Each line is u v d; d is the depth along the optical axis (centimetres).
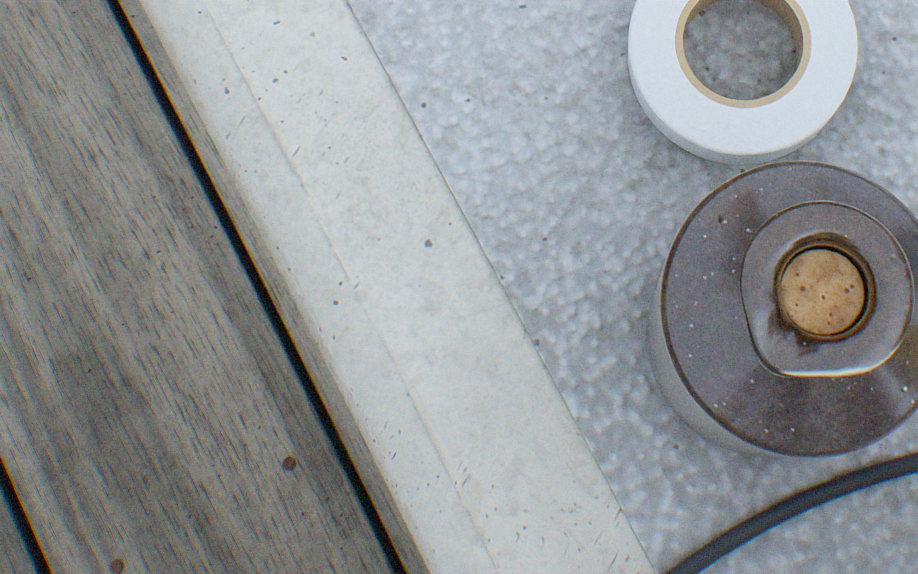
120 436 107.1
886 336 35.8
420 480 50.0
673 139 51.7
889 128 52.4
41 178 111.4
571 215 51.6
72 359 108.3
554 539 49.2
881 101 52.6
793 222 36.5
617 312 50.8
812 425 38.2
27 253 110.1
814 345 35.8
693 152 51.8
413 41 53.0
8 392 107.7
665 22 51.3
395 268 51.2
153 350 108.5
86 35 113.9
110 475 106.5
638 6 51.4
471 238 51.5
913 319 38.6
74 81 113.1
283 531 105.6
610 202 51.7
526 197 51.7
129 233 110.4
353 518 105.8
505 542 49.2
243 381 108.0
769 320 35.8
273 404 107.6
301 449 106.9
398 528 105.7
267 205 52.2
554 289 51.0
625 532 49.3
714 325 38.5
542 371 50.5
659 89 50.7
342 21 53.3
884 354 35.7
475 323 50.8
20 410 107.5
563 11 53.3
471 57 52.9
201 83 53.3
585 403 50.1
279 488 106.3
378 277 51.2
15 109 112.6
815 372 35.4
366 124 52.4
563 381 50.3
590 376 50.3
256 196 52.5
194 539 105.5
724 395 38.4
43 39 113.8
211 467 106.6
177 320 109.0
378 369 50.6
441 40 53.0
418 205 51.7
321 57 53.0
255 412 107.5
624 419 50.0
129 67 113.4
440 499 49.7
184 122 112.4
